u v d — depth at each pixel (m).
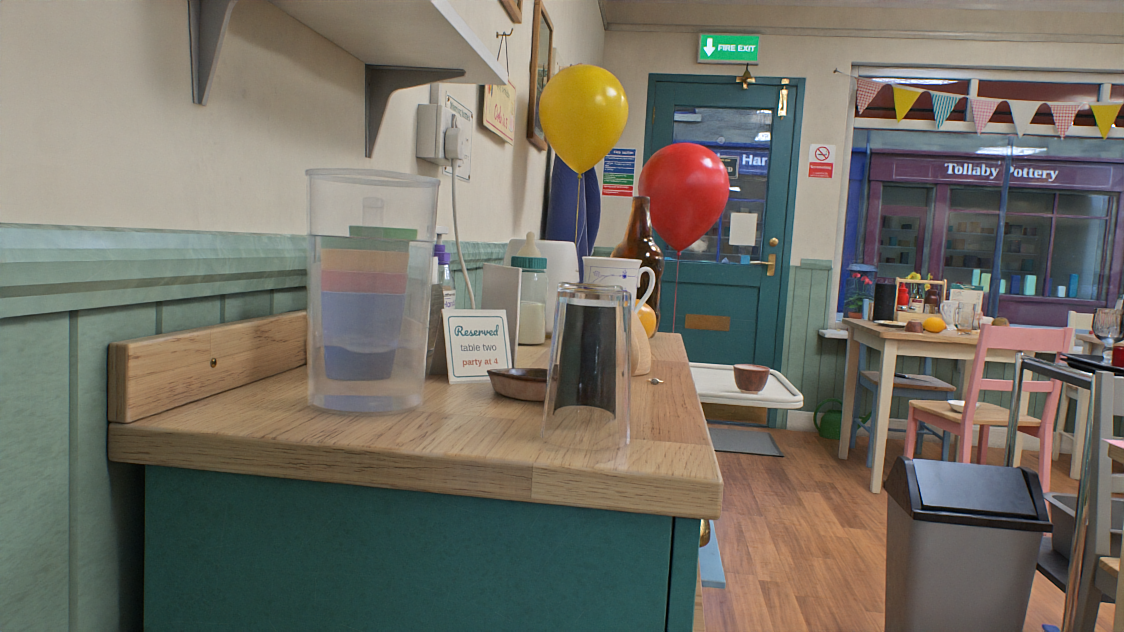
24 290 0.483
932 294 4.024
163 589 0.604
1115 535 1.907
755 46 4.588
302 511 0.585
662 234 2.162
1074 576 1.860
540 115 2.165
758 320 4.775
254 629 0.598
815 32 4.578
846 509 3.335
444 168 1.444
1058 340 3.056
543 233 2.775
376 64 1.036
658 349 1.197
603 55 4.754
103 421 0.583
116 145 0.576
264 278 0.786
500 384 0.761
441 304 1.056
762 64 4.644
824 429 4.632
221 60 0.704
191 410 0.638
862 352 4.346
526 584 0.568
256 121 0.771
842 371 4.734
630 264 1.074
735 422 4.844
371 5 0.768
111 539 0.601
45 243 0.500
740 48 4.599
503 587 0.570
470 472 0.553
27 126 0.494
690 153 2.080
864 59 4.571
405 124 1.216
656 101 4.742
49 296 0.508
